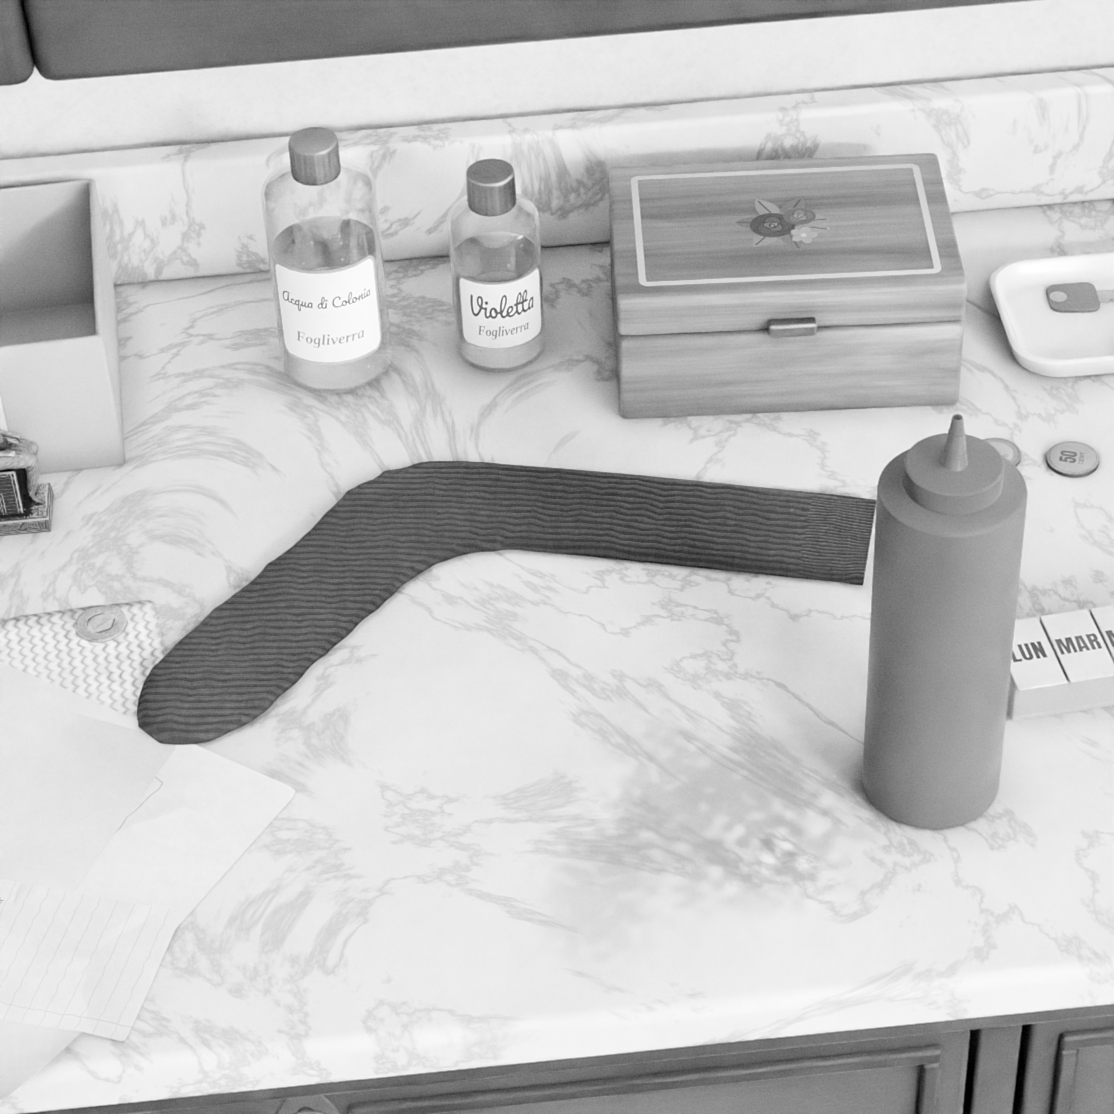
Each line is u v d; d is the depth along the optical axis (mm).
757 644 1207
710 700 1182
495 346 1341
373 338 1334
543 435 1318
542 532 1259
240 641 1212
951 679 1065
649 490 1277
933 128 1403
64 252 1381
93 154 1383
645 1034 1065
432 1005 1064
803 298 1280
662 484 1281
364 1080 1079
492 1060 1066
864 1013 1069
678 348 1297
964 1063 1129
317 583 1238
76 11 1310
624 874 1111
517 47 1386
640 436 1315
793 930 1086
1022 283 1386
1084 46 1418
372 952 1085
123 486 1301
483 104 1405
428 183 1395
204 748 1171
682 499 1272
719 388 1313
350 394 1346
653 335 1294
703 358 1301
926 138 1407
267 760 1165
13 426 1288
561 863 1116
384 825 1135
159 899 1108
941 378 1313
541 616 1225
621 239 1314
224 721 1175
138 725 1178
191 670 1198
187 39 1325
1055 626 1177
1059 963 1069
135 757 1166
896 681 1076
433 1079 1083
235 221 1399
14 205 1359
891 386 1315
